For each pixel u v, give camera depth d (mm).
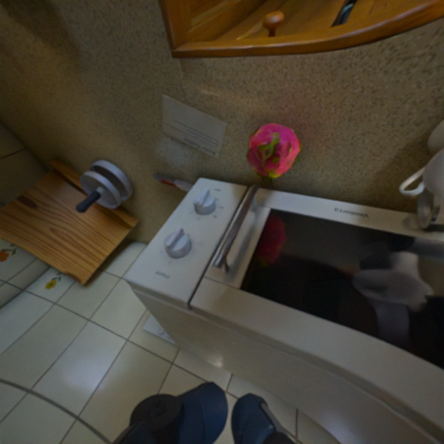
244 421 96
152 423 75
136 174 607
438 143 281
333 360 246
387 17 263
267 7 647
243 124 388
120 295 763
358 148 342
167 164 532
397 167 340
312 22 459
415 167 333
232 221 398
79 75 457
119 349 649
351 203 411
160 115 444
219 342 378
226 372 582
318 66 294
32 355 677
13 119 656
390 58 271
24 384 639
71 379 620
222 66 338
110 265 850
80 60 433
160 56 365
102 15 366
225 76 346
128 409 561
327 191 413
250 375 471
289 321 277
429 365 244
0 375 665
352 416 332
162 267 350
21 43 470
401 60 271
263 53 307
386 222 358
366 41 269
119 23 361
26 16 430
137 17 344
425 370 241
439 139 282
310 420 514
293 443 86
